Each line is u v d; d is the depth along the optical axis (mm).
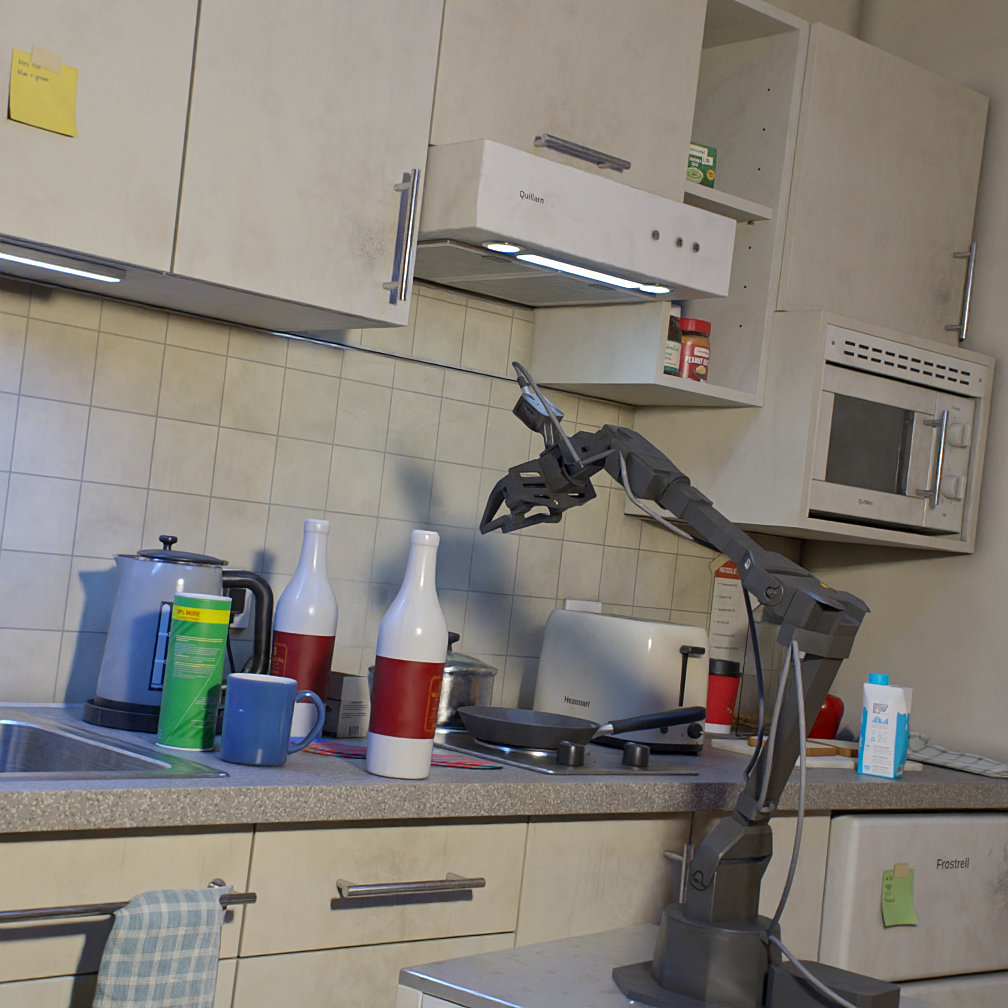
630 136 2540
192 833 1787
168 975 1700
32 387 2259
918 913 2609
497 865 2075
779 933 1826
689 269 2479
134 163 2003
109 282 2189
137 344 2356
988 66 3161
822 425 2777
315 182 2171
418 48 2269
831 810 2564
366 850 1941
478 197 2208
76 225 1958
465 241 2315
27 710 2241
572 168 2314
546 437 2050
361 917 1941
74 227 1957
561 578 2917
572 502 2068
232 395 2461
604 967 1914
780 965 1783
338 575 2603
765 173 2832
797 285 2815
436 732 2439
